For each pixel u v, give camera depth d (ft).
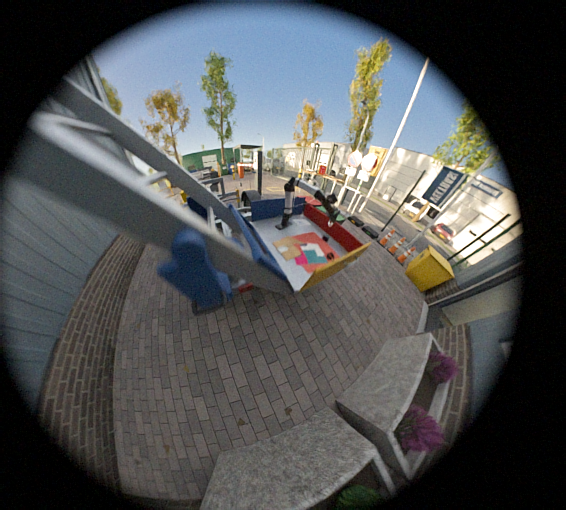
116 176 0.241
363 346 2.186
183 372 1.998
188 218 0.634
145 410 1.032
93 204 0.239
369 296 3.251
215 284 1.089
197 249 0.686
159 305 3.237
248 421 1.308
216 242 0.877
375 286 3.502
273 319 3.094
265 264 1.389
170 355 2.242
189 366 2.135
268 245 2.590
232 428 1.169
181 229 0.660
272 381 1.988
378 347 2.023
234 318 3.127
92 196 0.214
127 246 3.936
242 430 1.146
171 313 3.098
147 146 0.796
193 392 1.687
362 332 2.472
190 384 1.816
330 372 1.942
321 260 2.359
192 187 1.673
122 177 0.265
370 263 4.379
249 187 12.808
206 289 1.099
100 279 2.169
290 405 1.535
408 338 1.349
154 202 0.447
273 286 2.158
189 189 1.676
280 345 2.603
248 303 3.435
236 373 2.134
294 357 2.359
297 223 3.394
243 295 3.612
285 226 3.186
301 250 2.548
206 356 2.375
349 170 5.753
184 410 1.322
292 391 1.773
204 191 1.836
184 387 1.733
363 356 1.995
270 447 0.759
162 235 0.620
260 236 2.815
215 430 1.095
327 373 1.941
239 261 1.181
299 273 2.154
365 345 2.188
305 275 2.119
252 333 2.846
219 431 1.089
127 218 0.412
